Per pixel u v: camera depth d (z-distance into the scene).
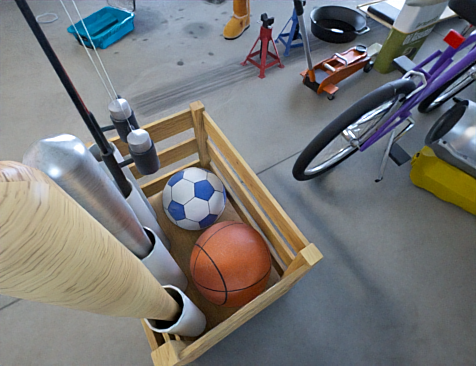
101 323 0.804
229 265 0.641
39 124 1.281
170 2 2.062
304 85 1.490
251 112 1.354
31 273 0.124
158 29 1.820
